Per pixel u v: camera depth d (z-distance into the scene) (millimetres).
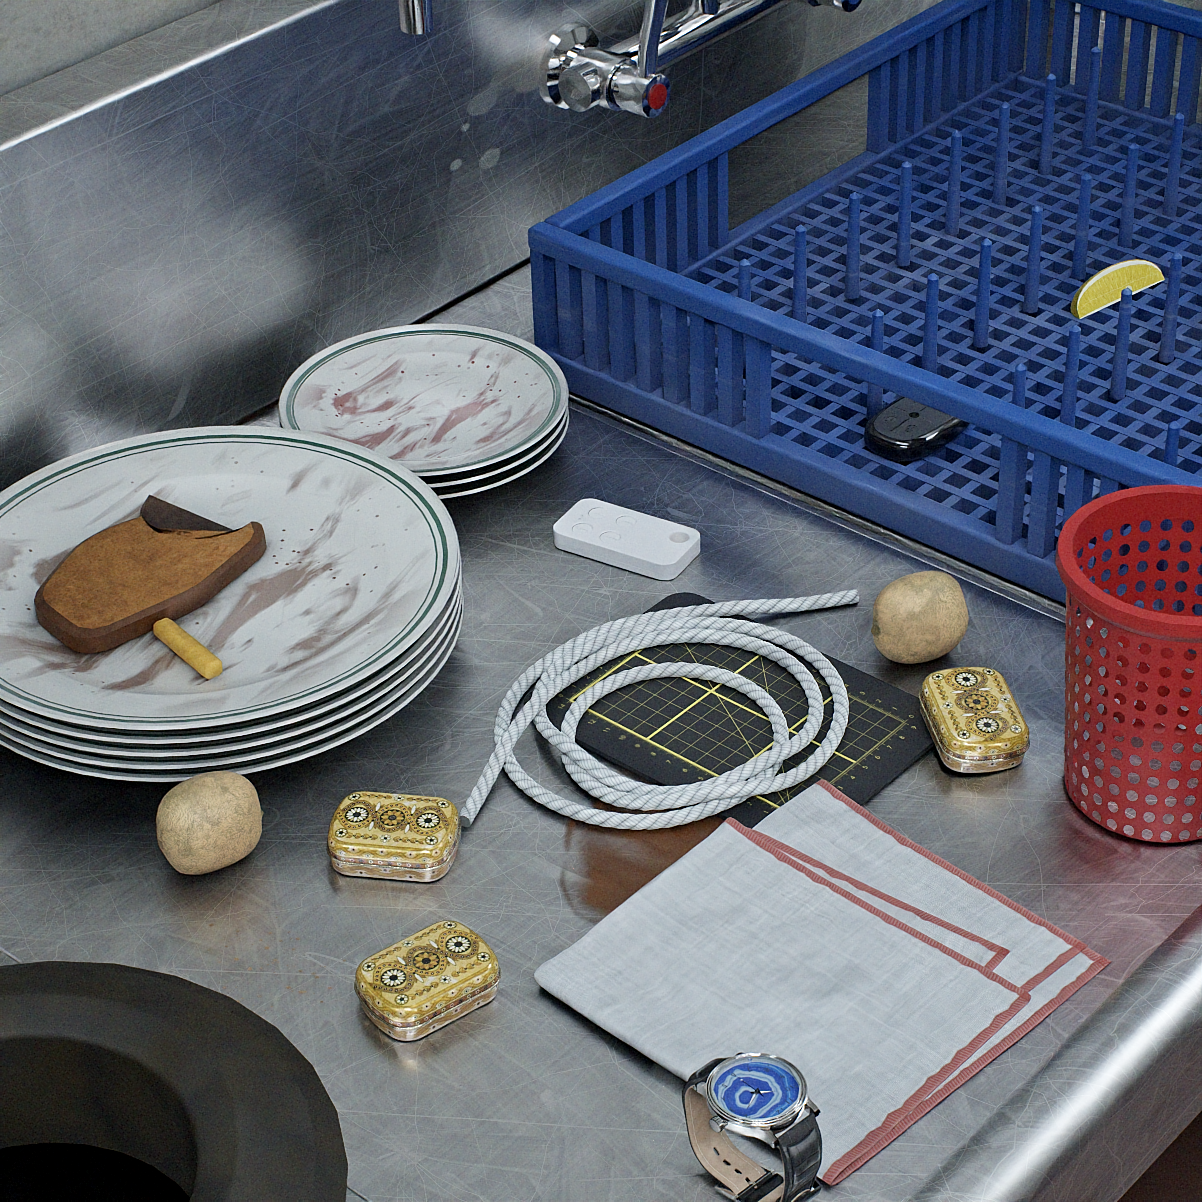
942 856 1273
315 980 1216
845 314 1658
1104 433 1540
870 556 1473
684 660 1396
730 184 1834
